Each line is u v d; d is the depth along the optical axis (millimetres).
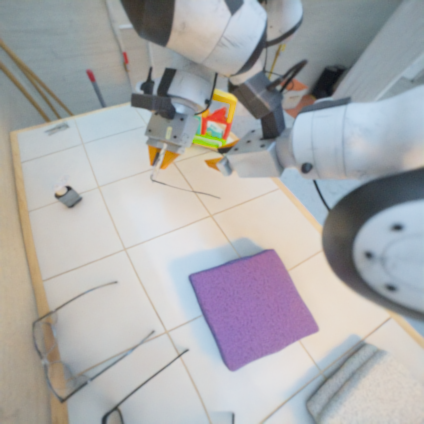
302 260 423
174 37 217
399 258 85
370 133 151
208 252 422
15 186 483
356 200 108
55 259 390
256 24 217
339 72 1889
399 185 93
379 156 154
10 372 259
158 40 223
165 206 470
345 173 183
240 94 189
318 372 318
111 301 359
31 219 431
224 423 281
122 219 447
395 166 151
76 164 519
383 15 1686
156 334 336
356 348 339
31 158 523
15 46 897
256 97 184
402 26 1350
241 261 379
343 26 1587
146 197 479
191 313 359
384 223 91
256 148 229
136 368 307
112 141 569
